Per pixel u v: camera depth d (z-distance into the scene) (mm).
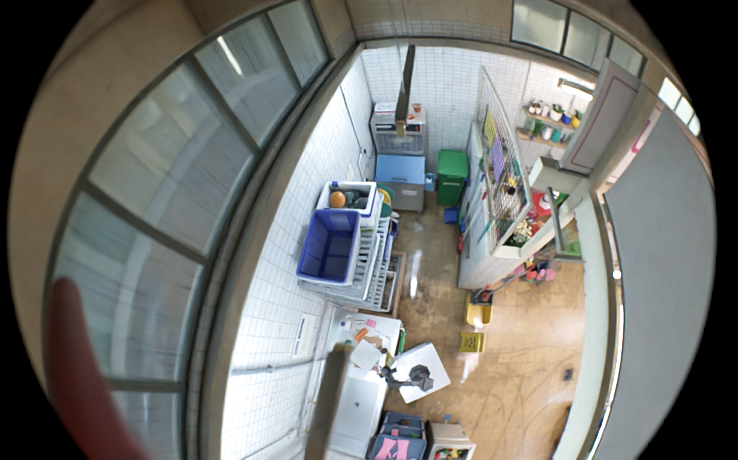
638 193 357
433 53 1697
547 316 2259
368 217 1384
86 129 180
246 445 764
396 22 1458
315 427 454
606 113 370
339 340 2052
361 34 1654
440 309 2740
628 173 408
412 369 1869
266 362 1060
